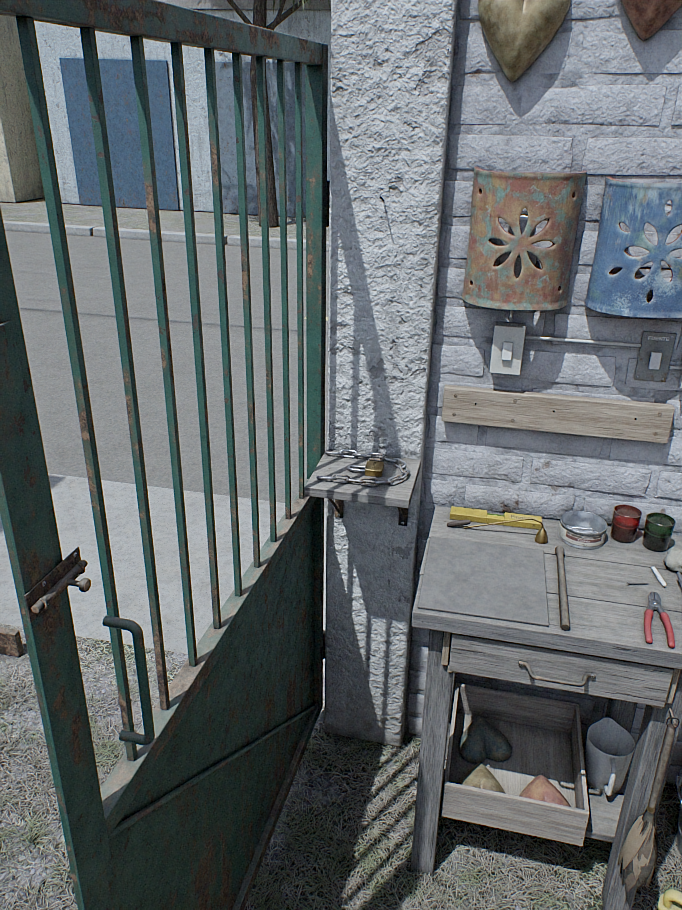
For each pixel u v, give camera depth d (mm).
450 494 1970
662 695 1528
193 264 1127
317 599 2163
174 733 1290
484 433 1880
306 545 2004
